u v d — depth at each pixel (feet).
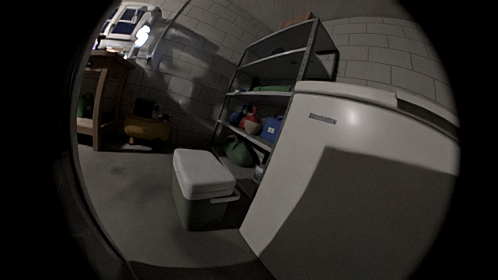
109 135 2.632
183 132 4.901
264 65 3.899
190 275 0.851
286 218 1.250
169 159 3.524
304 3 2.377
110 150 2.096
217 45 4.140
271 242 1.321
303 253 0.950
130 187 1.660
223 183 1.687
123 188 1.506
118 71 1.800
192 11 2.684
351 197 0.778
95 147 1.560
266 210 1.511
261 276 1.151
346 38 2.367
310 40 1.985
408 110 0.417
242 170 4.197
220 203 1.804
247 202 3.052
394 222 0.395
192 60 3.904
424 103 0.238
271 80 5.150
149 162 2.815
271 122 3.575
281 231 1.254
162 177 2.561
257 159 5.242
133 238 0.859
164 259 0.887
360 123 0.805
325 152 1.056
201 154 2.294
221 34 3.962
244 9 3.635
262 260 1.344
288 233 1.175
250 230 1.676
